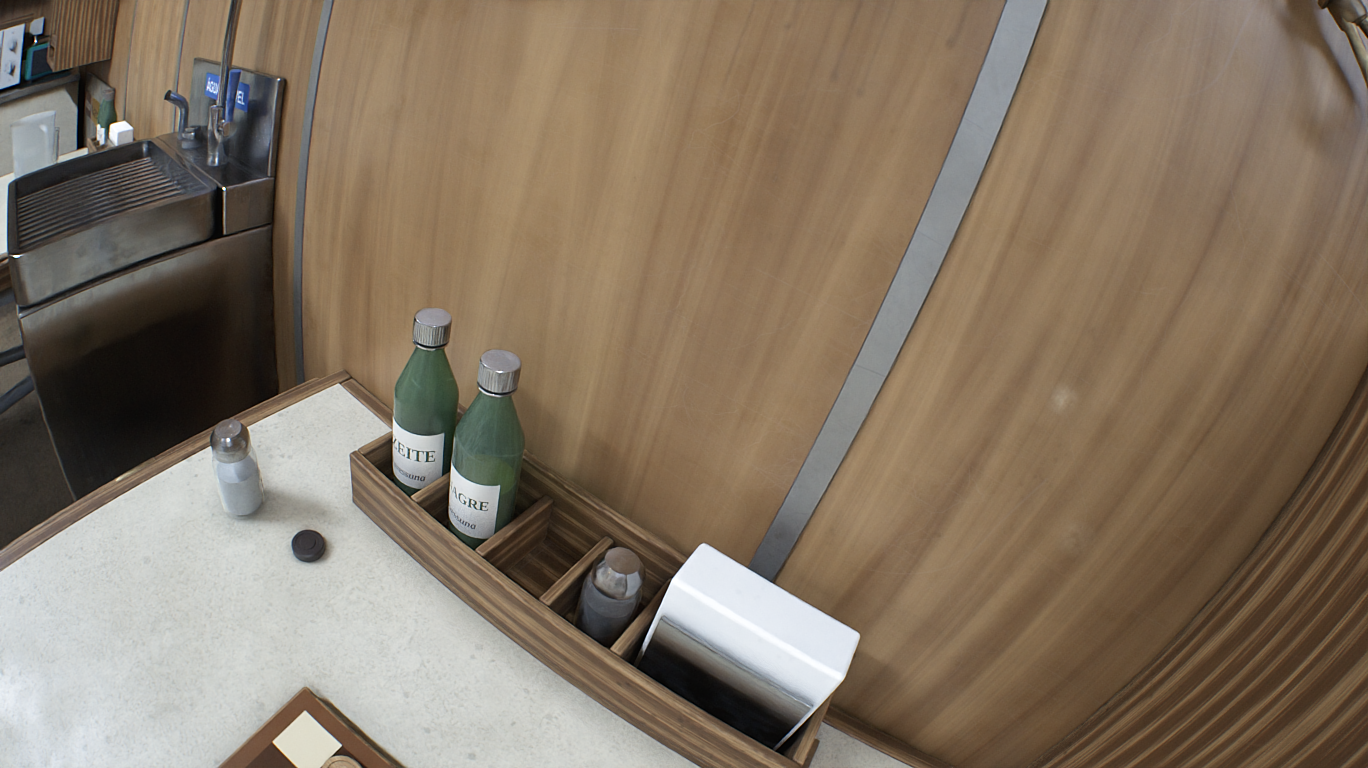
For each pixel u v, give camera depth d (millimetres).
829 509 387
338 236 526
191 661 281
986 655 370
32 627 209
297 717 282
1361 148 138
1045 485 313
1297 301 197
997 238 280
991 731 390
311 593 372
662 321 393
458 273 463
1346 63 123
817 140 305
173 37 627
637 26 321
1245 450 240
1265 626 203
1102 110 226
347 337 575
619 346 416
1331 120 146
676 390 407
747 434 395
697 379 397
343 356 592
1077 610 326
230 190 500
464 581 409
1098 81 221
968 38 245
